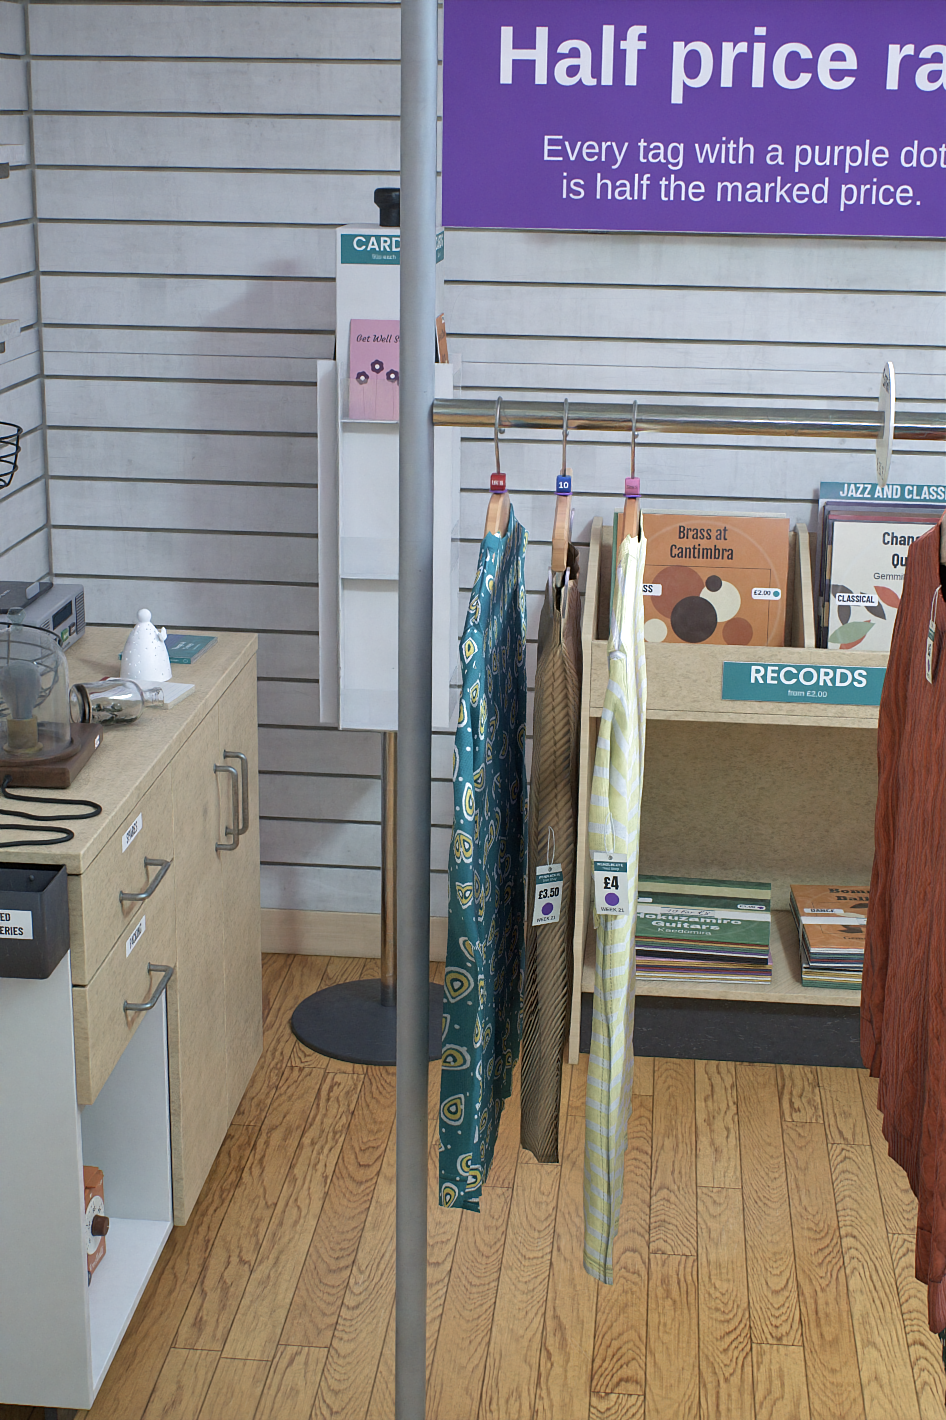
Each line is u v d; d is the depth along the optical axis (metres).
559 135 1.765
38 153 3.921
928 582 1.929
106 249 3.960
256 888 3.579
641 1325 3.035
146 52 3.849
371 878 4.278
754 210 1.767
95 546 4.131
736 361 3.907
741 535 3.765
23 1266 2.635
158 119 3.881
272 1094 3.725
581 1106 3.698
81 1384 2.677
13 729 2.724
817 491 3.962
